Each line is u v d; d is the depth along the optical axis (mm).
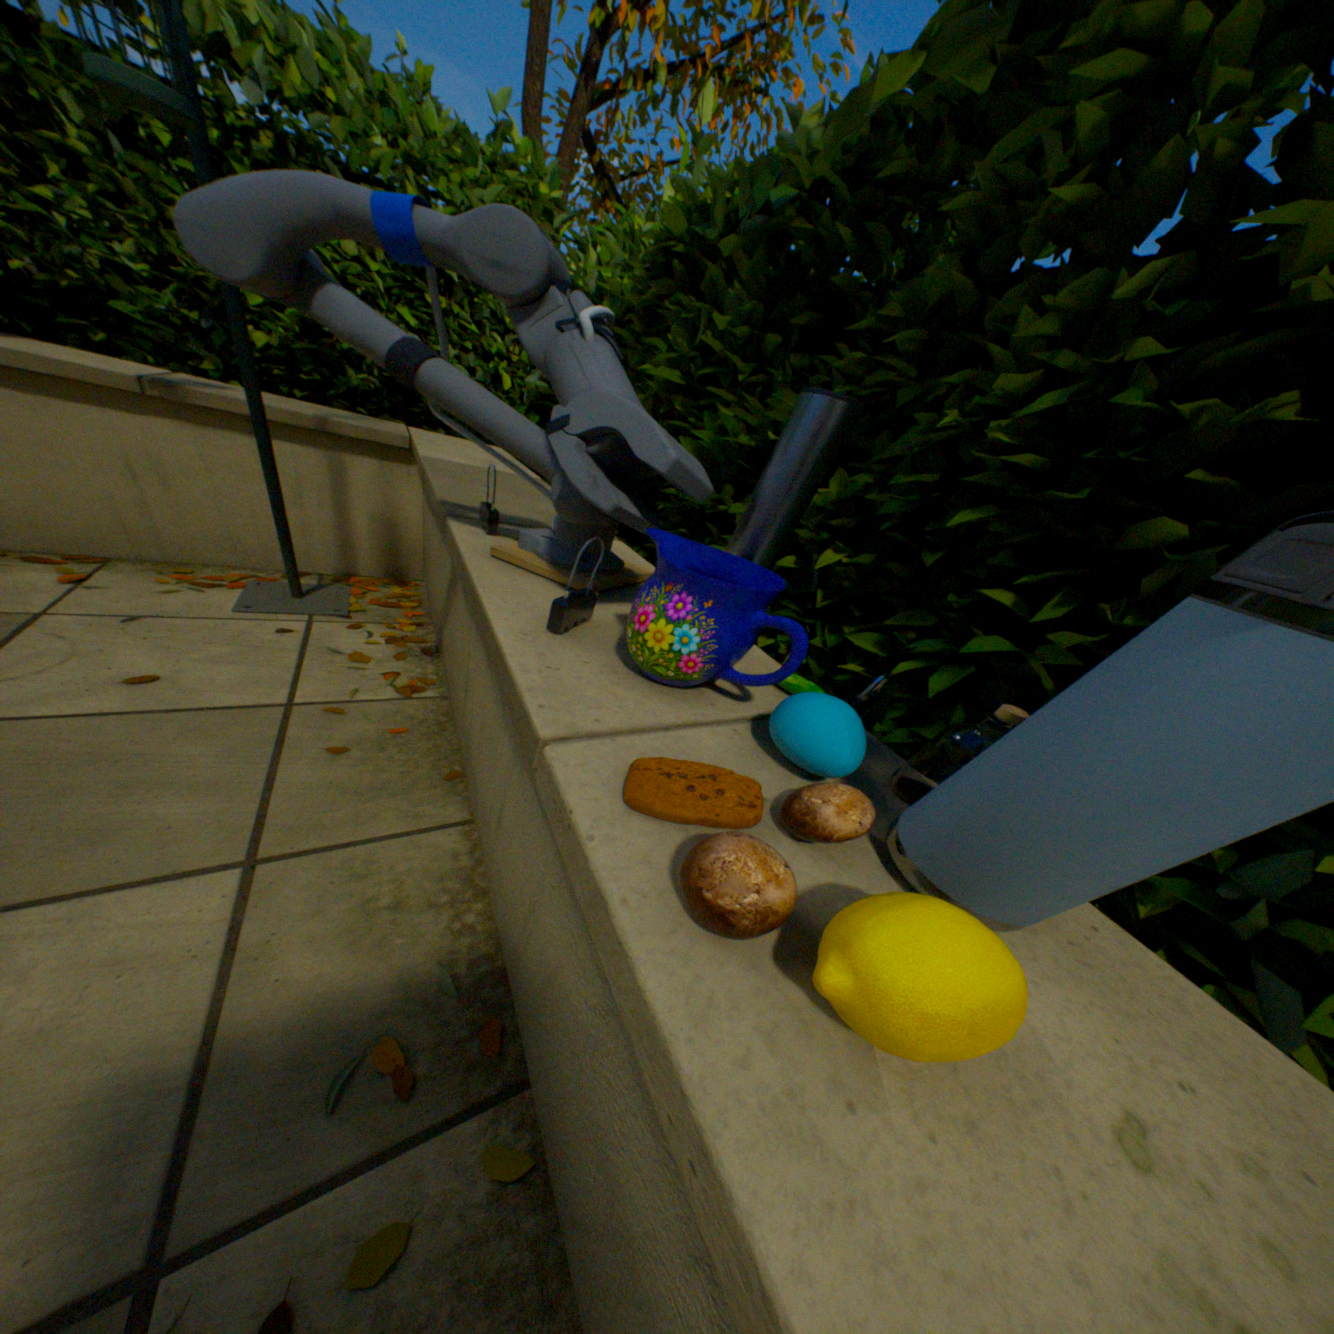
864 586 637
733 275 793
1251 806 140
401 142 1087
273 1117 407
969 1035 133
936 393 499
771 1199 120
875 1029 139
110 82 482
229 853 596
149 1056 420
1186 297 351
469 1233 380
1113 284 408
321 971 510
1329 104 287
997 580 508
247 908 546
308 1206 371
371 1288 346
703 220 809
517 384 1632
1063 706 180
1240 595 138
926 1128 143
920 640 573
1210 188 331
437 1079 457
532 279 357
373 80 1061
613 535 517
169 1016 447
